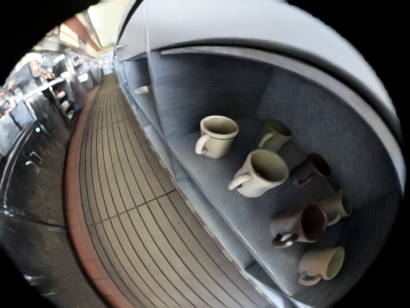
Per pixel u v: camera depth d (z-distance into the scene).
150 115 0.440
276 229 0.186
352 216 0.154
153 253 0.518
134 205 0.681
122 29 0.122
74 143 1.022
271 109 0.371
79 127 1.219
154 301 0.308
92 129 1.161
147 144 0.981
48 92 0.511
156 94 0.209
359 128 0.109
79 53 1.415
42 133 0.470
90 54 2.339
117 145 0.978
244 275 0.431
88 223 0.572
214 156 0.304
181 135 0.360
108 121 1.233
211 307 0.292
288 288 0.103
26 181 0.260
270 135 0.262
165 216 0.653
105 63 5.224
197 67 0.188
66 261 0.255
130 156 0.903
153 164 0.862
